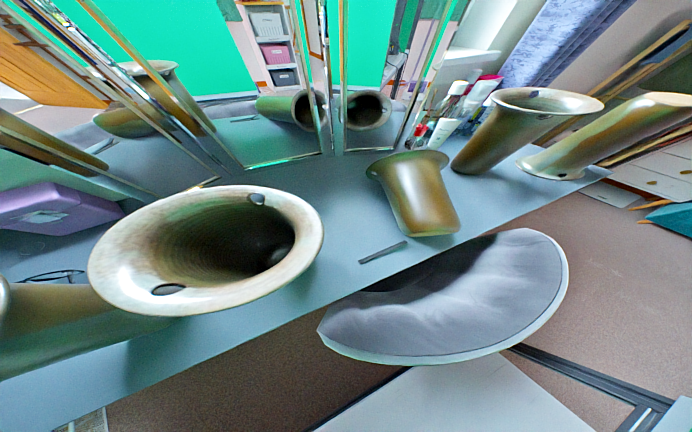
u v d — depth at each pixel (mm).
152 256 169
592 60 802
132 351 288
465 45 556
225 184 526
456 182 531
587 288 976
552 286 346
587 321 881
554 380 750
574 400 714
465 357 282
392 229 430
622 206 1305
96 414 692
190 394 725
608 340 834
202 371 768
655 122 363
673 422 255
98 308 193
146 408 701
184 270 181
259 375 760
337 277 360
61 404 252
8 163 342
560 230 1204
